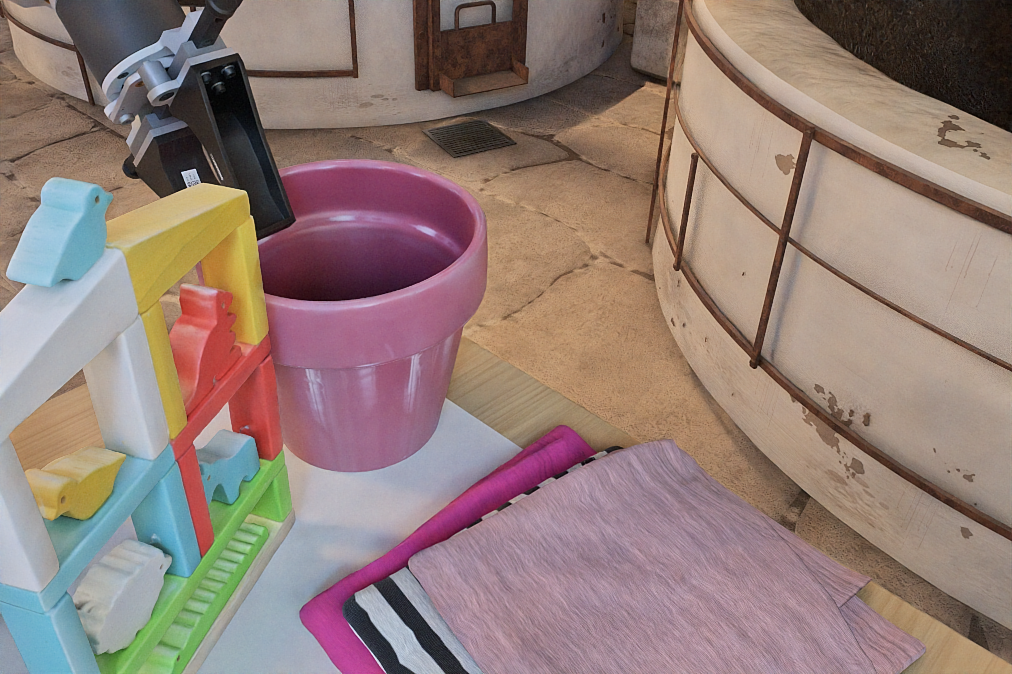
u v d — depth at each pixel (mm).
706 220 1615
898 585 1324
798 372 1422
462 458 484
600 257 2060
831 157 1249
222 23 406
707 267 1631
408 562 386
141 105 467
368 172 487
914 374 1229
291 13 2390
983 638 1257
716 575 391
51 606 274
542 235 2128
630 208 2248
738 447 1554
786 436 1485
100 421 309
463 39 2541
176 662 359
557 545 398
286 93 2518
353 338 387
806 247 1338
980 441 1186
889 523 1352
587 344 1781
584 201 2272
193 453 337
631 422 1597
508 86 2594
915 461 1279
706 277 1639
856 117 1218
